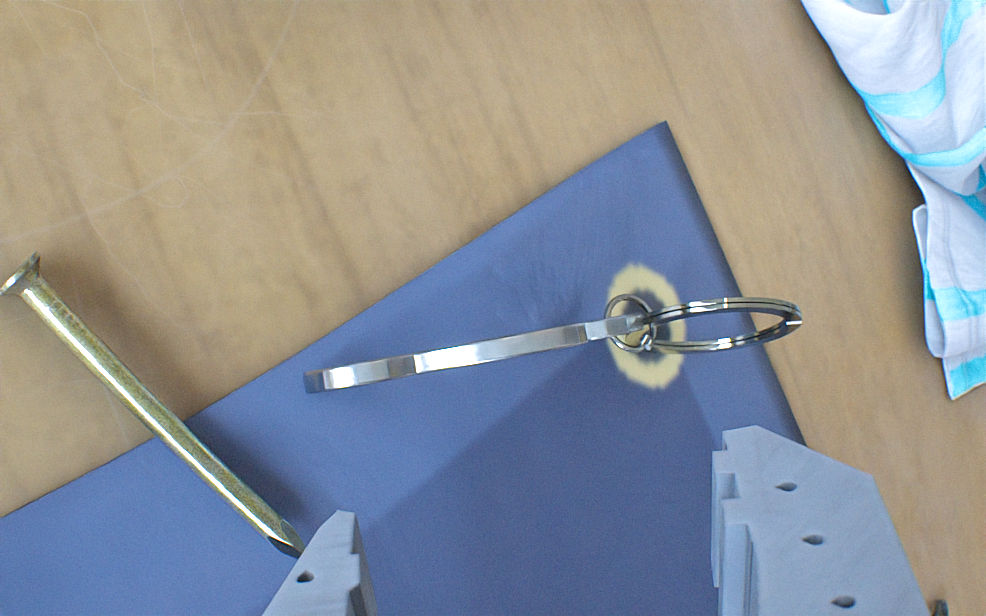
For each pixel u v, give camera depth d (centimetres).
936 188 26.5
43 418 11.2
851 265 23.9
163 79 13.0
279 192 13.9
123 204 12.4
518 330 16.1
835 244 23.5
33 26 11.8
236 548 12.4
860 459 22.8
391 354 14.5
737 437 11.4
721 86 21.4
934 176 25.9
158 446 11.9
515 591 15.3
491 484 15.3
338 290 14.3
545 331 12.8
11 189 11.4
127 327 12.1
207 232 13.1
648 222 18.7
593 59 18.8
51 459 11.2
